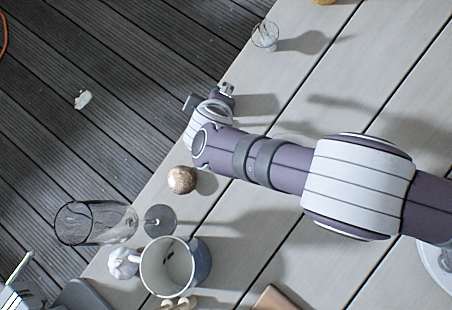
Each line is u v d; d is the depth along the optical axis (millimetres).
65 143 1806
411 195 239
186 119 1651
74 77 1844
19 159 1860
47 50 1911
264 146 301
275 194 638
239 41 1635
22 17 1984
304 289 604
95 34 1846
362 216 231
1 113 1929
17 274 694
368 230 237
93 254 1677
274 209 635
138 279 683
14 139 1885
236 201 655
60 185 1779
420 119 594
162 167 702
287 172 278
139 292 678
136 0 1812
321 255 604
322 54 654
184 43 1708
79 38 1870
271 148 295
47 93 1873
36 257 1752
